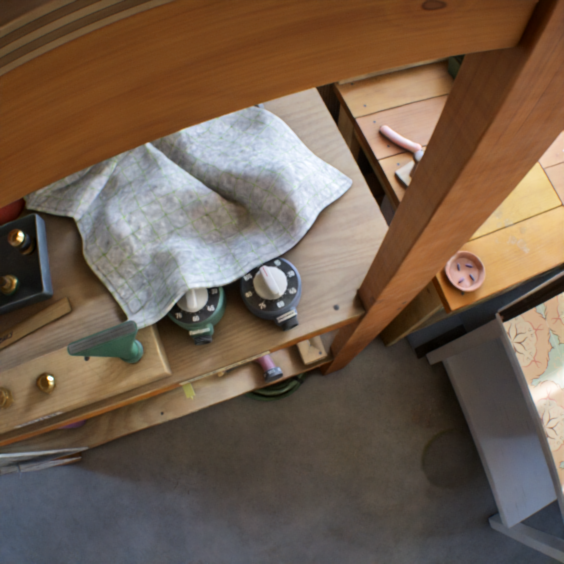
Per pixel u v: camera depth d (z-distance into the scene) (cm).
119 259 70.4
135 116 14.7
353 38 14.6
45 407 63.8
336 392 181.9
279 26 13.0
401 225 42.9
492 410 155.1
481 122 23.7
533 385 105.1
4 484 173.7
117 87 13.0
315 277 71.8
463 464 172.5
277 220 69.7
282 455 176.2
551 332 108.3
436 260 52.3
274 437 178.1
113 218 69.2
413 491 170.7
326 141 77.9
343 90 117.6
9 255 74.0
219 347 69.4
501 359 159.7
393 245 47.2
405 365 183.7
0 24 8.6
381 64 16.5
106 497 172.8
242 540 167.7
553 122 25.4
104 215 72.1
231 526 169.3
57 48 10.5
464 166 28.0
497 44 16.9
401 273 51.8
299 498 171.6
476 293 102.6
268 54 14.2
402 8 13.6
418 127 114.2
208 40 12.6
